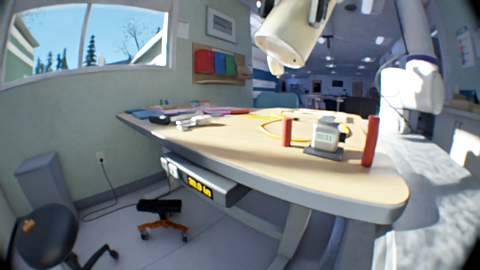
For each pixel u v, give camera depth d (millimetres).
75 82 700
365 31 2175
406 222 73
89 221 664
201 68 1526
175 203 796
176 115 518
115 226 721
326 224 789
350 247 383
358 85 8590
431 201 69
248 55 2358
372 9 1377
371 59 4132
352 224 503
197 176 220
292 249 547
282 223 881
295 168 177
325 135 197
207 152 239
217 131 374
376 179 121
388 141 333
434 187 85
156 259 566
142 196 1133
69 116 697
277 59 202
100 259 418
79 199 744
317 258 551
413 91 277
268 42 164
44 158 445
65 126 673
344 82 9218
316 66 7330
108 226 697
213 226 886
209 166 231
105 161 971
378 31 1923
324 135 198
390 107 429
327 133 195
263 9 159
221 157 220
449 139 353
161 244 683
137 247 613
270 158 211
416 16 161
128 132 1137
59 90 595
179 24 1335
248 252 674
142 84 1184
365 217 94
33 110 413
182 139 311
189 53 1518
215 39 1767
